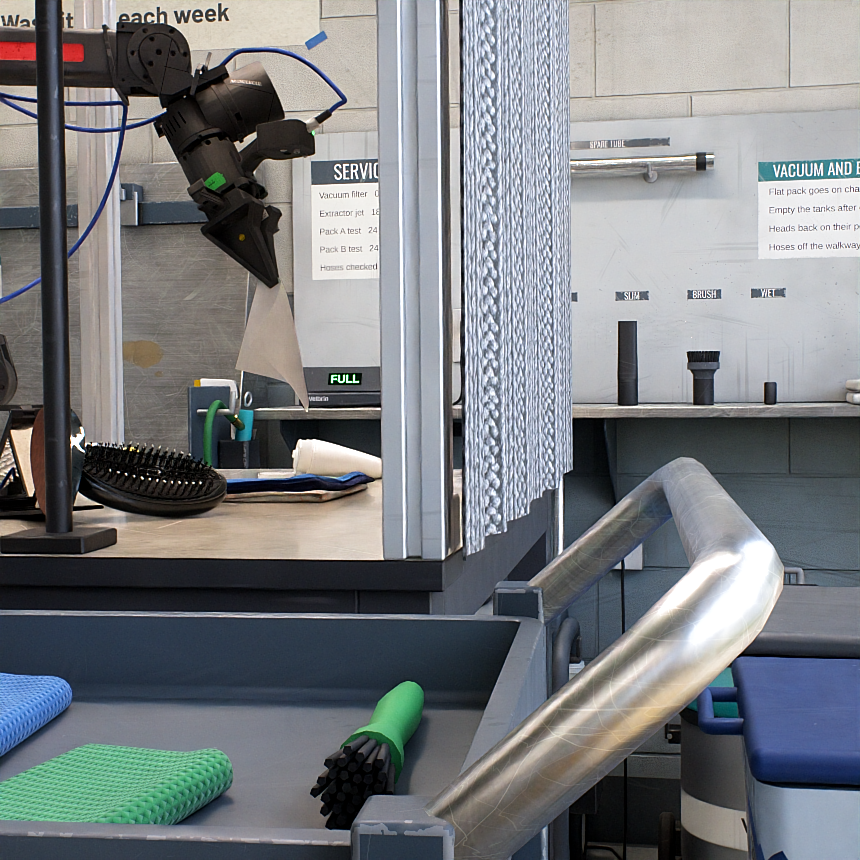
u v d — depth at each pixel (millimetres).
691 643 372
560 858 2527
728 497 546
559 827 2534
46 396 988
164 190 3260
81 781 582
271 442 3257
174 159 3278
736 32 3021
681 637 373
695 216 3036
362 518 1190
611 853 3082
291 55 1398
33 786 576
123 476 1192
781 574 402
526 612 795
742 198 3016
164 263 3266
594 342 3088
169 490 1200
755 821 1292
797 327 3003
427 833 378
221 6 3241
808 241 2992
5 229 3329
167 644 809
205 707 779
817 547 3027
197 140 1407
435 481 912
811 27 2991
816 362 2998
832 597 2068
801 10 2994
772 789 1248
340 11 3188
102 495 1174
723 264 3028
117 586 952
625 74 3070
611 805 3133
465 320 935
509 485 1162
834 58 2984
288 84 3218
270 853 414
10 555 965
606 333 3082
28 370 3342
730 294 3028
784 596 2081
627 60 3068
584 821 3009
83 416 1837
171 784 570
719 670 378
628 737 374
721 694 1513
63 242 987
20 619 819
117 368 1853
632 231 3063
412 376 921
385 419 916
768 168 3002
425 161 906
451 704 780
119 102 1460
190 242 3252
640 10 3059
